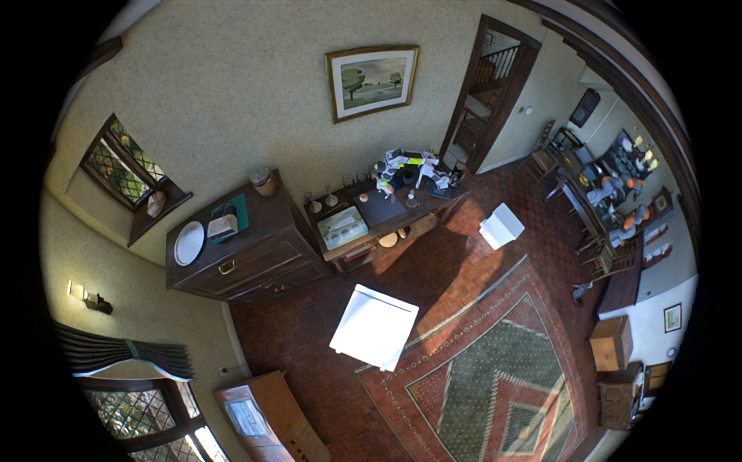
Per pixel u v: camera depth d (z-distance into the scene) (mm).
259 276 1142
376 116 1048
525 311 1707
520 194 2441
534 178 2614
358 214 1316
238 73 497
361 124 1055
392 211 1359
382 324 1225
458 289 1875
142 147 417
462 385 1416
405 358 1583
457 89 1076
